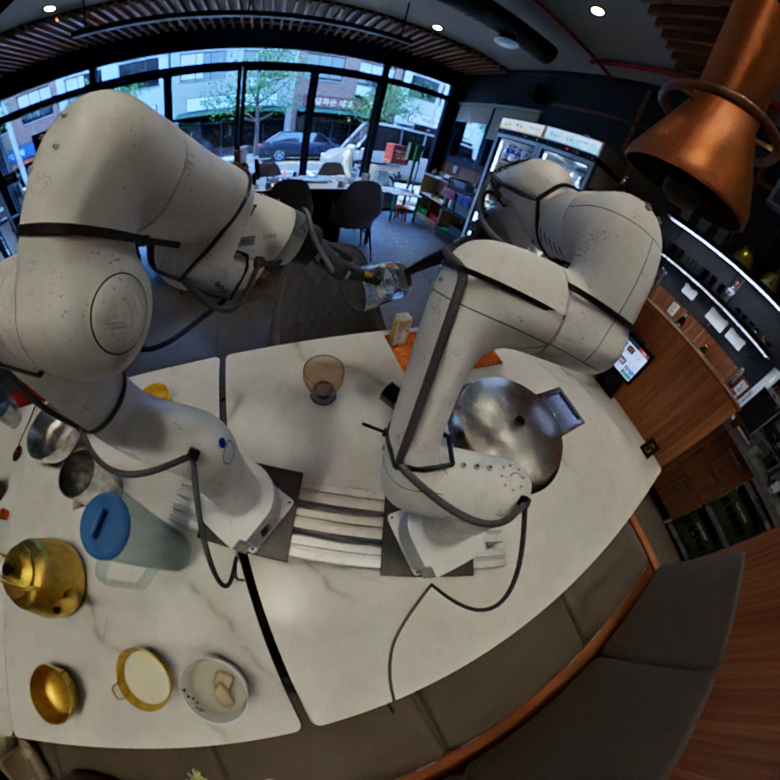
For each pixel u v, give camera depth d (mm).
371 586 435
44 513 270
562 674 500
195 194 119
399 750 328
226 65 1440
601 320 162
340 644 351
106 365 90
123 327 94
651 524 1395
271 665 294
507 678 495
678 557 1217
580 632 595
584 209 151
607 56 774
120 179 61
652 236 122
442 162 3727
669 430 746
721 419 536
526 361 963
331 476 562
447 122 3114
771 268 662
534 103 1886
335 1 898
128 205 75
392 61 2078
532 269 161
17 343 54
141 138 59
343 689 293
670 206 1249
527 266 161
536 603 444
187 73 1292
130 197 73
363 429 651
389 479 255
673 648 313
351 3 939
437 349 176
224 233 179
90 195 52
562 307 163
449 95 2700
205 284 203
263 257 273
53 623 154
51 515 278
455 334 179
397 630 386
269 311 1944
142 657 204
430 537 393
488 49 1478
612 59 776
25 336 53
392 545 455
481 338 181
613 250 139
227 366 675
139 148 61
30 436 298
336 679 304
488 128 2640
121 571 297
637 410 882
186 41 950
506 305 166
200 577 359
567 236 182
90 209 55
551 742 262
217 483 256
